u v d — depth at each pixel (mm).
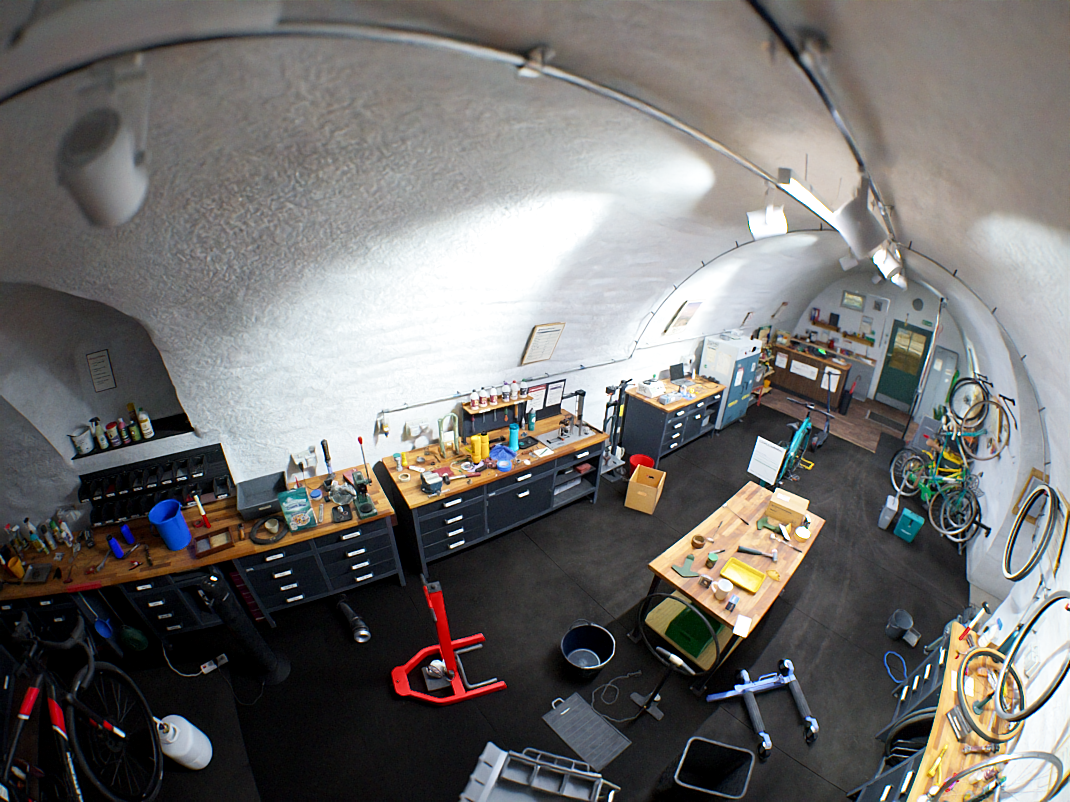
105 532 1604
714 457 4913
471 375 3337
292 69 556
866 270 6499
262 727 1425
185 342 1591
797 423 3697
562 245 2392
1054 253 318
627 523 3716
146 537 1737
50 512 1307
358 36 469
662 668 2193
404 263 1988
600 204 1967
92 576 1232
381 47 577
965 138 333
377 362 2638
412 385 3001
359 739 1566
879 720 1313
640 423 4698
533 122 1074
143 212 793
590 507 3953
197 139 644
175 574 1703
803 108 708
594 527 3661
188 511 2105
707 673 1903
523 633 2511
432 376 3061
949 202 718
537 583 2983
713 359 5343
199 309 1482
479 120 1014
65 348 1387
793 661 2044
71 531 1479
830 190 1481
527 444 3482
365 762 1429
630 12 482
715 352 5293
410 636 2391
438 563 3118
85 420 1635
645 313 4117
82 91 193
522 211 1853
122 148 275
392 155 1110
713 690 1966
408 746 1596
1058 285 381
